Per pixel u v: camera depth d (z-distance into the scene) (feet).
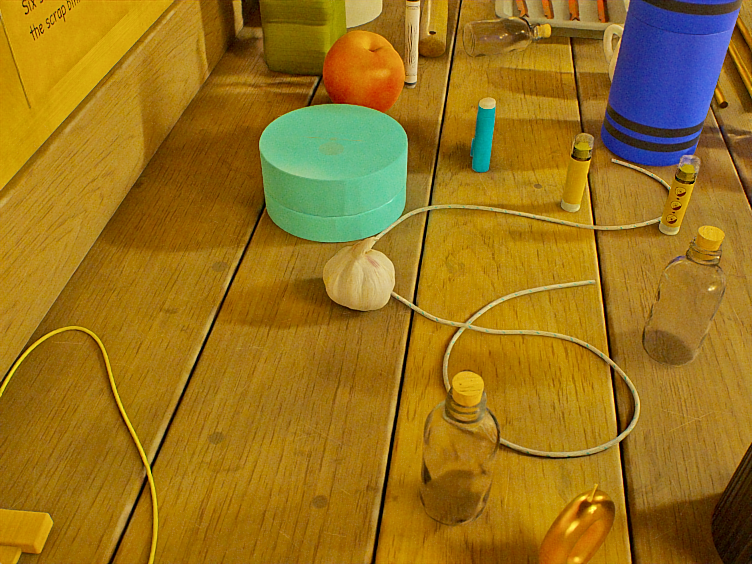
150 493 1.403
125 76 2.038
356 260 1.699
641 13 2.024
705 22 1.949
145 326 1.736
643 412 1.554
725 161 2.286
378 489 1.416
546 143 2.354
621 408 1.566
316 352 1.678
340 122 2.051
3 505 1.379
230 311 1.776
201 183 2.177
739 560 1.253
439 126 2.438
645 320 1.759
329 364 1.651
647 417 1.544
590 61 2.802
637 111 2.167
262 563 1.300
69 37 1.763
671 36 1.991
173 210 2.077
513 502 1.394
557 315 1.771
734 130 2.429
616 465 1.456
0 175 1.563
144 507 1.381
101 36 1.916
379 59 2.310
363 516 1.371
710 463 1.458
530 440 1.500
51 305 1.780
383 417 1.543
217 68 2.739
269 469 1.446
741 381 1.618
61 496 1.396
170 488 1.412
